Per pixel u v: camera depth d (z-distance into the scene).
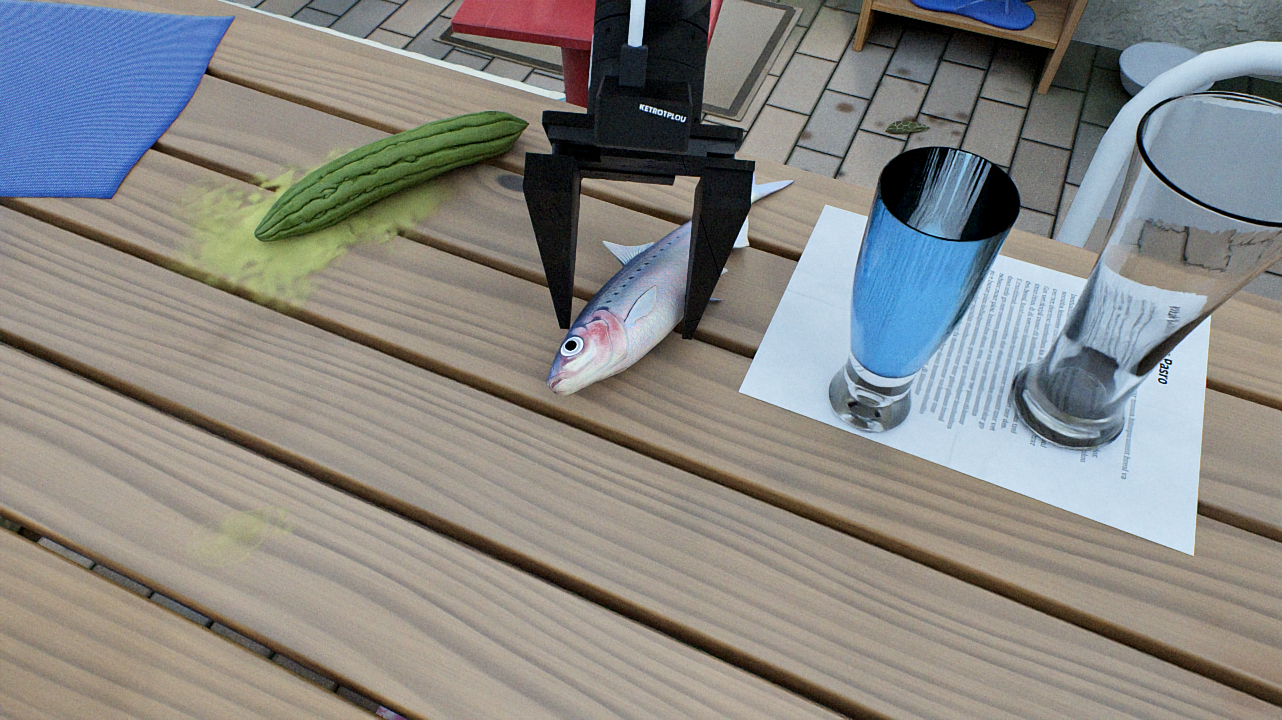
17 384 0.495
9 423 0.480
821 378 0.494
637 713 0.385
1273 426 0.474
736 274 0.544
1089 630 0.410
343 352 0.508
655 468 0.460
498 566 0.427
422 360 0.510
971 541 0.434
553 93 1.845
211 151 0.617
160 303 0.531
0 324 0.522
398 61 0.682
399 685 0.393
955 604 0.414
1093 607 0.413
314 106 0.657
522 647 0.403
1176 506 0.444
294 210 0.545
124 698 0.391
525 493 0.451
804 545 0.433
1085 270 0.544
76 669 0.399
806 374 0.495
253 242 0.561
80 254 0.556
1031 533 0.436
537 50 1.940
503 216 0.576
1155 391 0.487
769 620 0.410
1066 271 0.543
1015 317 0.520
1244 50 0.611
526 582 0.422
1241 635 0.406
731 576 0.423
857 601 0.415
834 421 0.476
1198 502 0.449
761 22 2.001
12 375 0.499
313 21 2.019
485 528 0.439
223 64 0.679
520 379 0.495
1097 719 0.383
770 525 0.439
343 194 0.550
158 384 0.495
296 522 0.442
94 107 0.645
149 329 0.519
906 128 1.773
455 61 1.925
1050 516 0.442
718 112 1.803
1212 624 0.409
